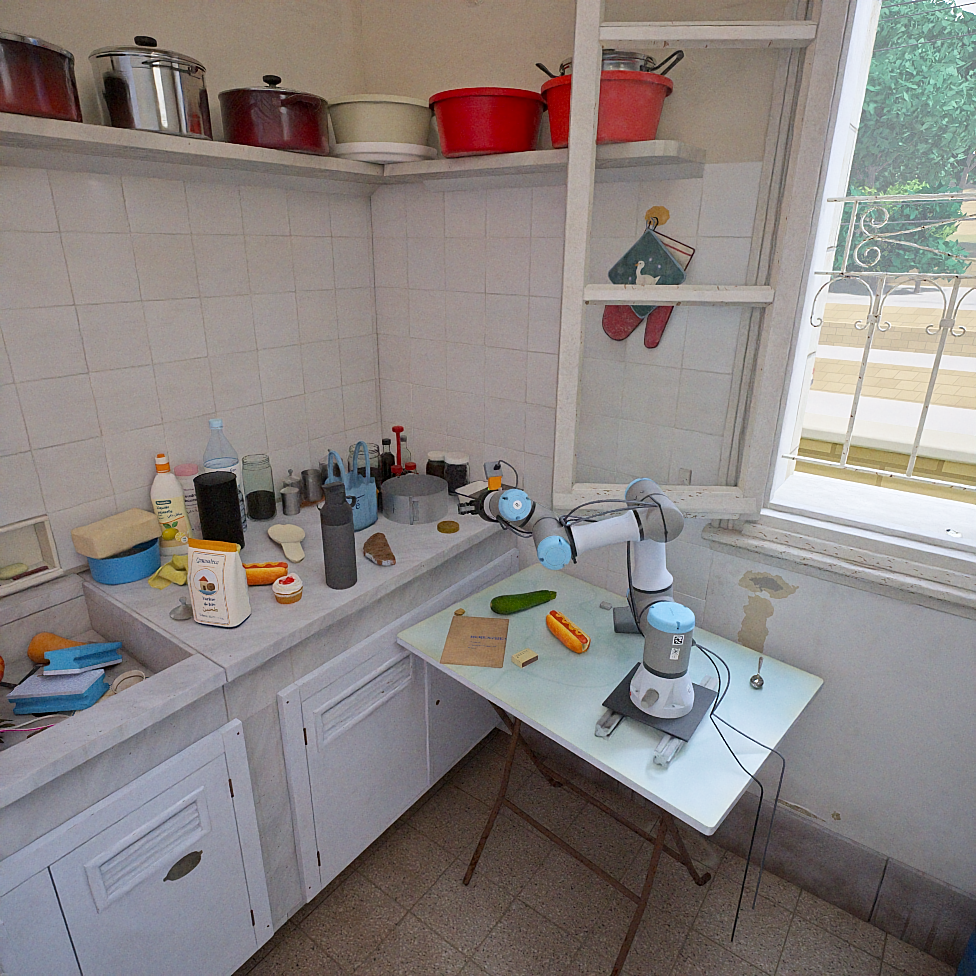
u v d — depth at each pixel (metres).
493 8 1.659
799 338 1.492
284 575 1.533
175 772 1.225
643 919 1.736
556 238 1.725
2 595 1.480
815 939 1.689
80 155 1.372
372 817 1.763
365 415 2.256
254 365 1.864
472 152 1.529
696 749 1.276
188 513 1.720
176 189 1.585
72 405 1.505
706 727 1.334
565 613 1.745
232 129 1.495
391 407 2.274
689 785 1.190
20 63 1.084
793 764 1.748
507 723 1.801
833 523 1.544
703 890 1.816
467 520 1.909
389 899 1.785
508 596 1.723
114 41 1.420
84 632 1.581
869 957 1.647
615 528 1.230
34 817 1.055
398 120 1.666
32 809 1.050
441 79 1.805
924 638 1.469
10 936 1.042
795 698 1.423
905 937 1.678
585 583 1.901
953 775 1.514
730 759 1.251
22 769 0.998
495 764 2.252
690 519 1.721
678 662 1.282
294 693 1.428
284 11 1.713
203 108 1.353
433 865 1.883
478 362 1.993
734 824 1.894
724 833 1.924
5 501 1.438
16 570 1.498
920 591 1.397
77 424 1.522
